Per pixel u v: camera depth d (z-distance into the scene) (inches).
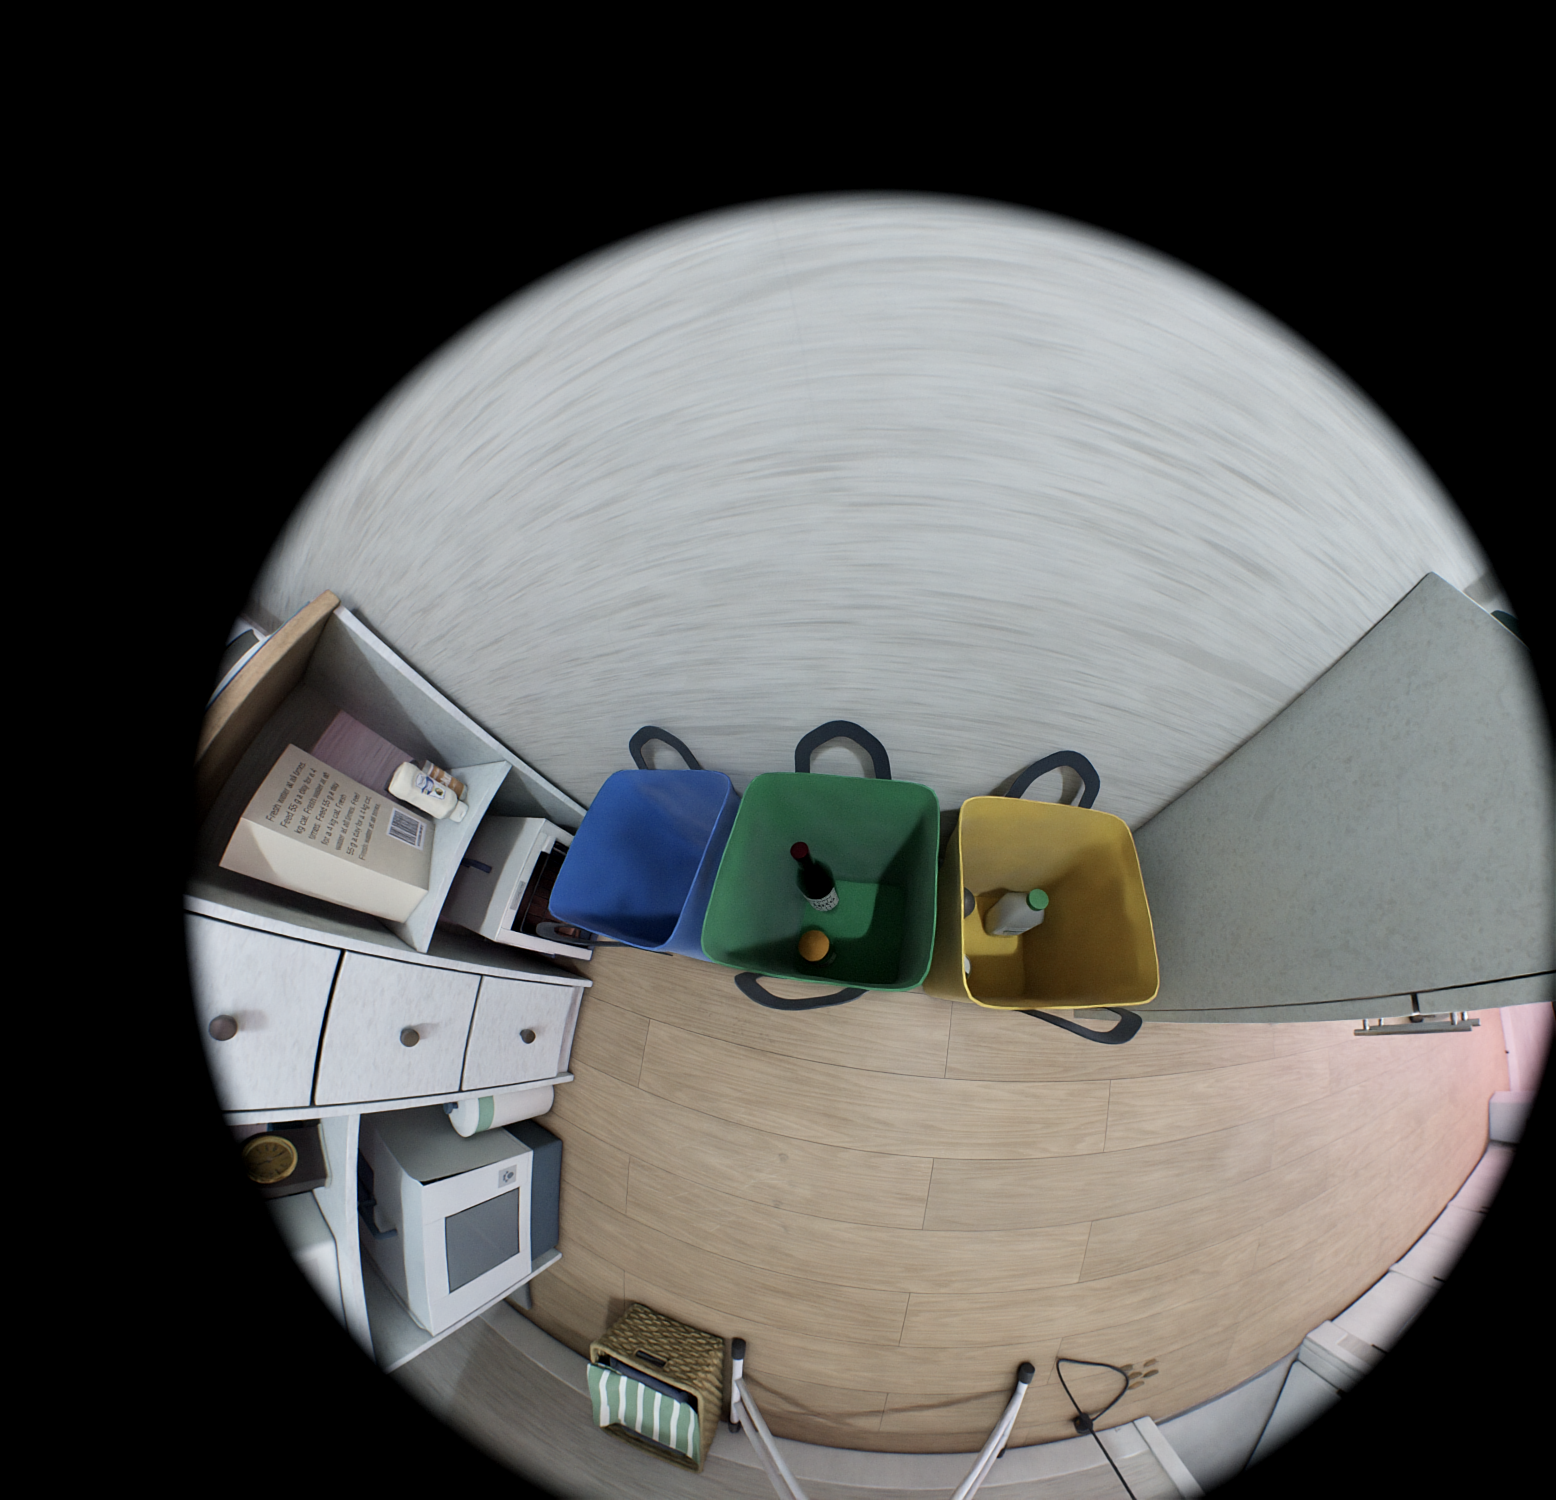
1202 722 9.80
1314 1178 14.80
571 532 5.42
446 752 14.44
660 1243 17.94
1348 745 4.94
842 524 6.51
